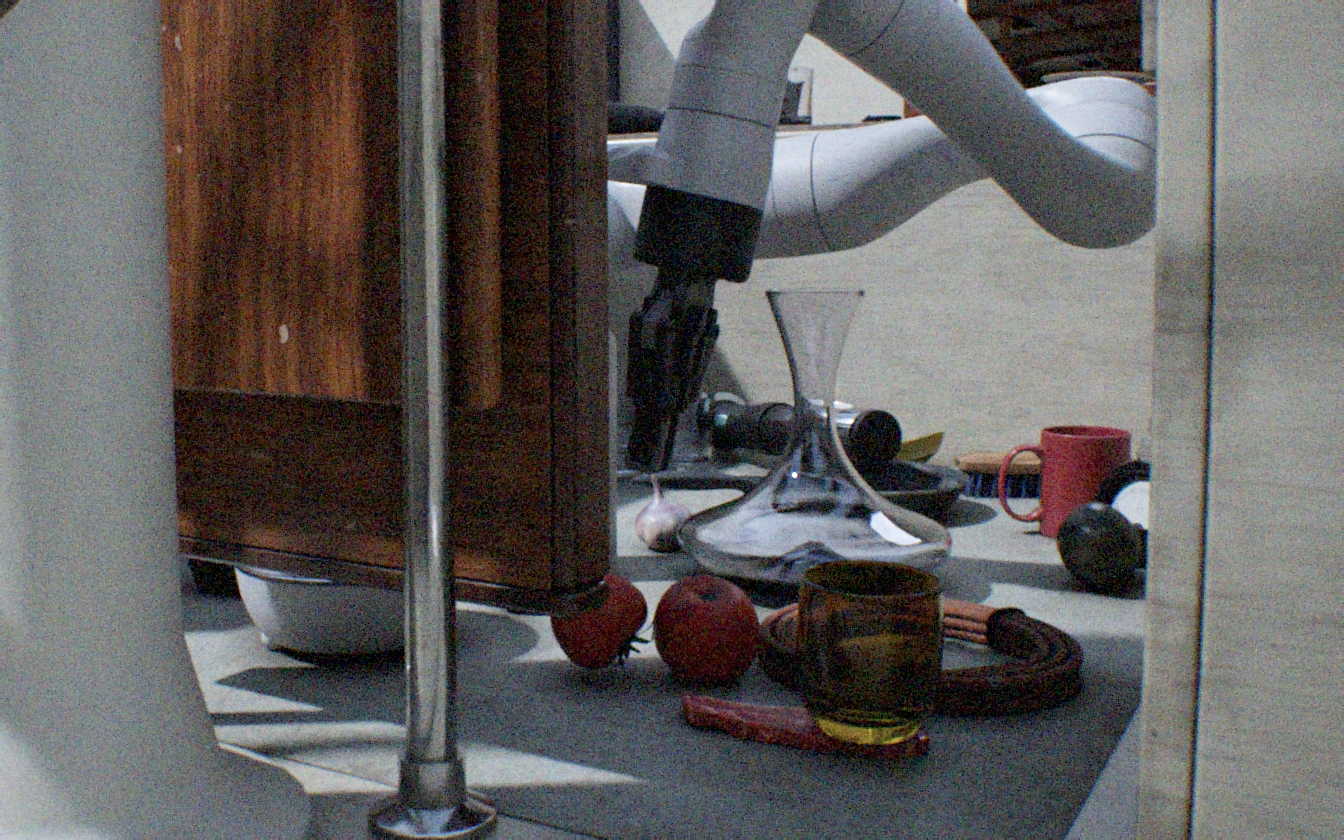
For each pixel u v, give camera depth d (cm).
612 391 117.6
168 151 77.8
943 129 94.4
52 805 59.4
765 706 81.6
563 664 94.1
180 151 77.3
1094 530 107.2
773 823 67.7
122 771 60.9
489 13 66.5
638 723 82.3
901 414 175.3
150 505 63.1
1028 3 528.2
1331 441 45.7
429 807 67.3
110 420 61.2
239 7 74.2
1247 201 46.7
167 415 64.7
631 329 84.0
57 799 59.5
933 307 172.2
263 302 74.6
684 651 87.9
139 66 62.0
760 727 78.6
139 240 62.2
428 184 65.6
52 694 60.3
